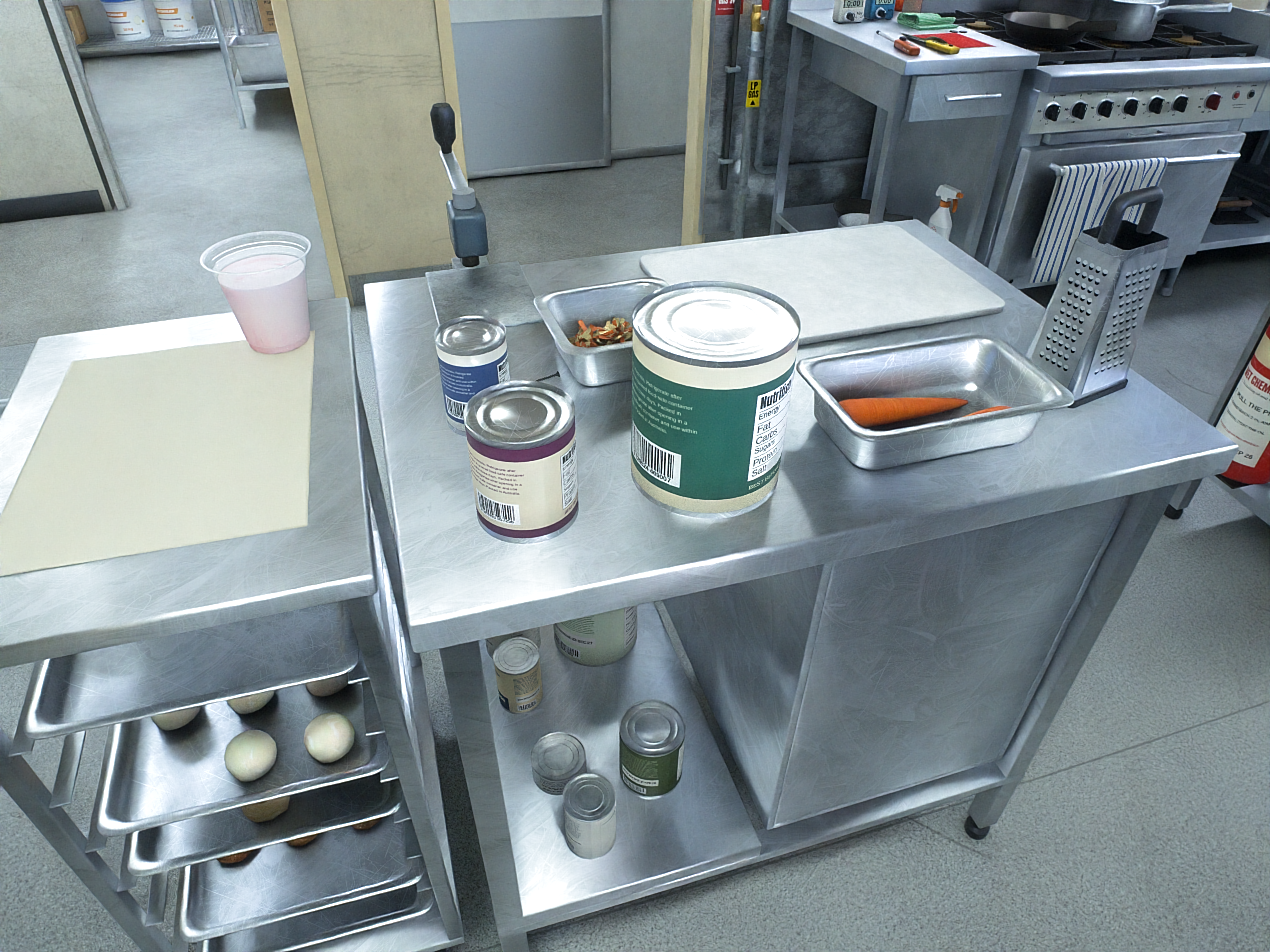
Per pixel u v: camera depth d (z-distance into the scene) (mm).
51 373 1034
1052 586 1090
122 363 1051
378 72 2642
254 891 1163
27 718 818
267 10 5992
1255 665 1823
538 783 1318
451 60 2676
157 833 1034
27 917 1381
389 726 917
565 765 1312
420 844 1075
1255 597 1983
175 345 1089
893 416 940
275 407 977
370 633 824
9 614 726
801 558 822
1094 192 2590
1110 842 1507
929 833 1522
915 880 1454
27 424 949
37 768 1600
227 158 4362
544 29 3786
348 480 875
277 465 892
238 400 987
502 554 790
